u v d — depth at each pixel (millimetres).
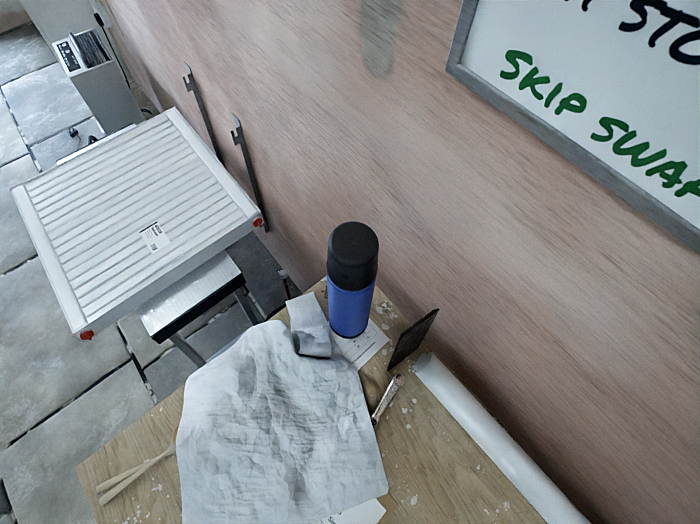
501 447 565
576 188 329
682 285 299
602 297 369
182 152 1244
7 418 1337
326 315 710
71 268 1020
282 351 631
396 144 507
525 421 635
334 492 554
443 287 615
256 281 1631
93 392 1390
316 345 637
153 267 1025
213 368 638
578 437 533
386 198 607
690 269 287
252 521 542
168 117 1319
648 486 466
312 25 511
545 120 305
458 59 336
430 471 587
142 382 1415
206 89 1103
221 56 856
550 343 472
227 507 545
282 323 656
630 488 499
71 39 1569
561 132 299
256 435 575
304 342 632
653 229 294
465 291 568
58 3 1822
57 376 1415
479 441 583
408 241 626
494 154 383
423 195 521
